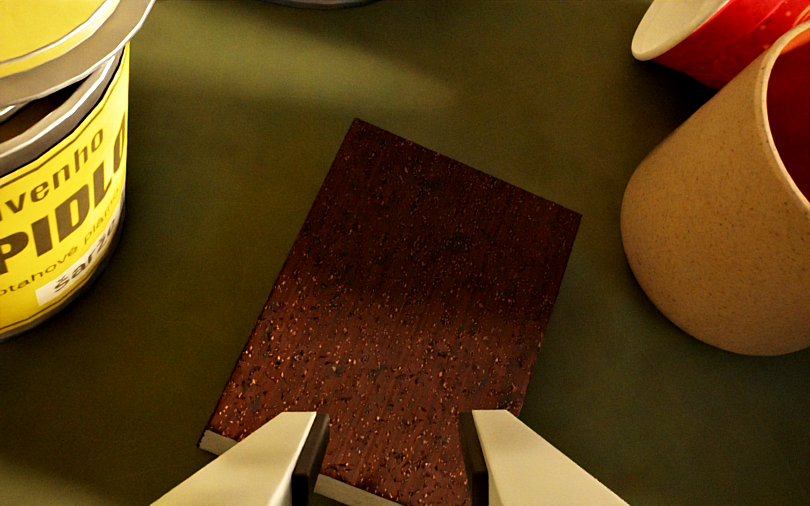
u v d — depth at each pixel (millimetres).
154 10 292
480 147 304
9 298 218
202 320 259
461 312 251
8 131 163
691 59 299
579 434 275
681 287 274
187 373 252
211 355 256
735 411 291
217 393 252
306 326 239
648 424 281
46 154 169
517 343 252
